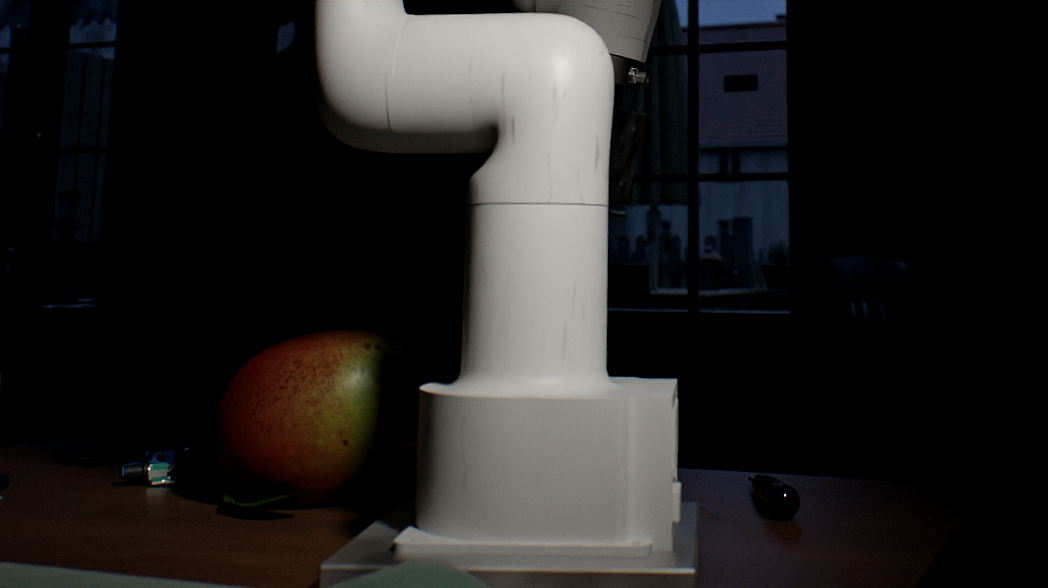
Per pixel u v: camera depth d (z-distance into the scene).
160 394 4.760
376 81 0.754
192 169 4.888
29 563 0.712
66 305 3.663
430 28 0.767
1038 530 2.325
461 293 4.440
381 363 0.868
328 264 4.085
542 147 0.736
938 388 3.816
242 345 4.684
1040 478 3.754
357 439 0.850
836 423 3.975
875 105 3.986
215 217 4.819
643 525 0.687
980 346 3.868
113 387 3.462
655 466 0.692
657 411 0.697
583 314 0.732
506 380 0.714
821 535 0.791
